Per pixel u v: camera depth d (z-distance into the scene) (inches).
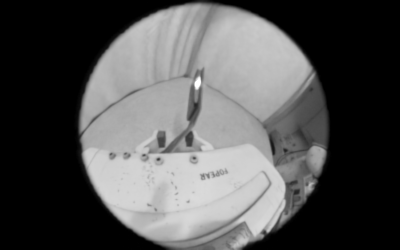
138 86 11.76
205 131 12.35
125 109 8.48
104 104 5.64
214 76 23.03
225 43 13.75
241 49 13.34
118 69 5.13
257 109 24.23
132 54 5.59
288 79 11.29
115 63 3.80
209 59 19.50
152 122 9.57
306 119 23.80
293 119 32.06
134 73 8.89
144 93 12.26
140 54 6.81
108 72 3.51
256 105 23.33
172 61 15.32
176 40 10.25
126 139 6.52
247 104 25.03
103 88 4.22
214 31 11.16
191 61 20.16
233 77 20.63
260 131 21.12
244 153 2.54
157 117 10.39
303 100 19.64
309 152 3.07
